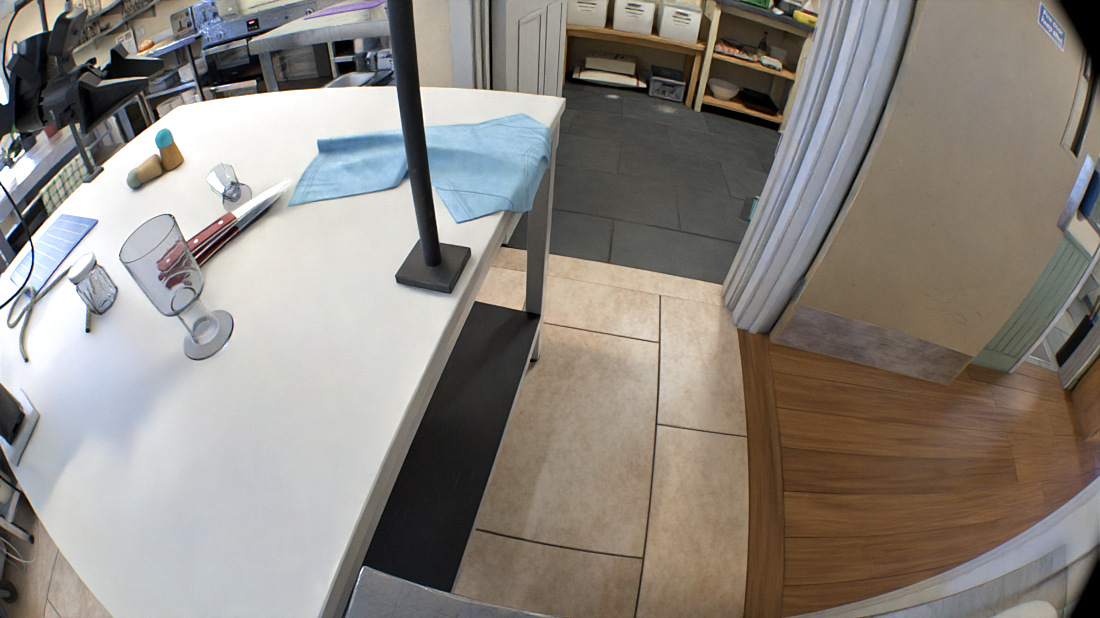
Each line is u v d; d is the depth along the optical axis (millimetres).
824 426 1180
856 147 849
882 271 1030
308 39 1065
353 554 269
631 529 1007
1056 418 1015
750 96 2903
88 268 342
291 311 399
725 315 1488
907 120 694
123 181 637
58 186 800
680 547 968
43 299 406
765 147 2486
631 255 1685
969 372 1289
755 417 1214
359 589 169
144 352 356
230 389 336
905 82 630
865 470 1062
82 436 278
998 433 1058
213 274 435
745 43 2658
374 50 2039
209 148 678
